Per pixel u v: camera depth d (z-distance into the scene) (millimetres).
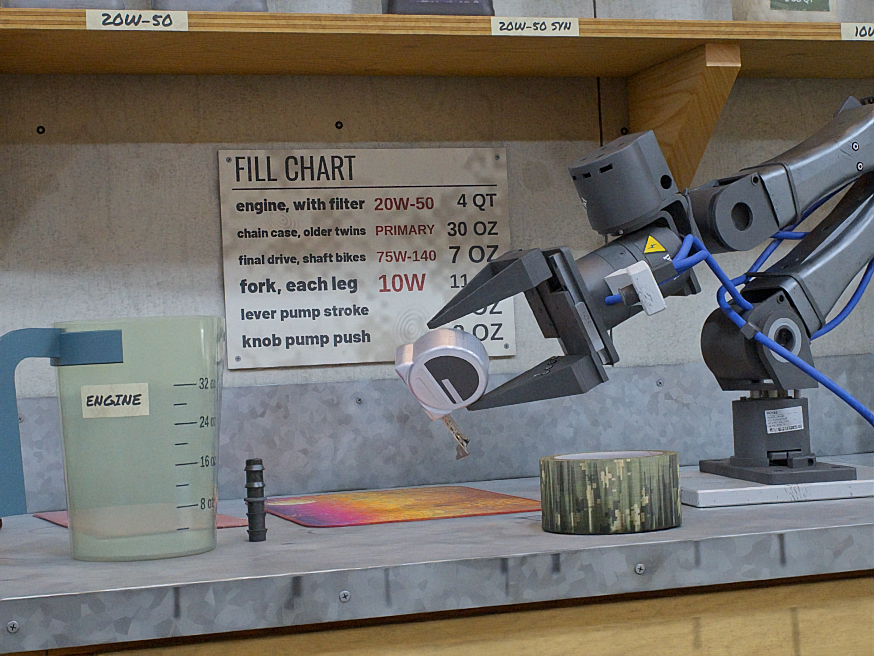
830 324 1448
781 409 1371
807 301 1393
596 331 1281
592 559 1069
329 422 1632
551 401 1704
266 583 1004
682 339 1759
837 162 1415
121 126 1586
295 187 1632
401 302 1661
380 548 1120
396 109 1670
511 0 1712
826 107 1821
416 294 1666
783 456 1366
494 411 1685
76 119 1574
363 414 1643
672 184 1328
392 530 1235
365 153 1654
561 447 1706
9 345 1104
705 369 1758
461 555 1059
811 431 1794
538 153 1715
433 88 1683
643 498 1137
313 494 1612
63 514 1483
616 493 1133
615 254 1308
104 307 1576
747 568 1103
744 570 1102
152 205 1593
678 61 1625
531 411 1697
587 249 1728
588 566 1068
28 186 1558
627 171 1296
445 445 1668
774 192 1376
